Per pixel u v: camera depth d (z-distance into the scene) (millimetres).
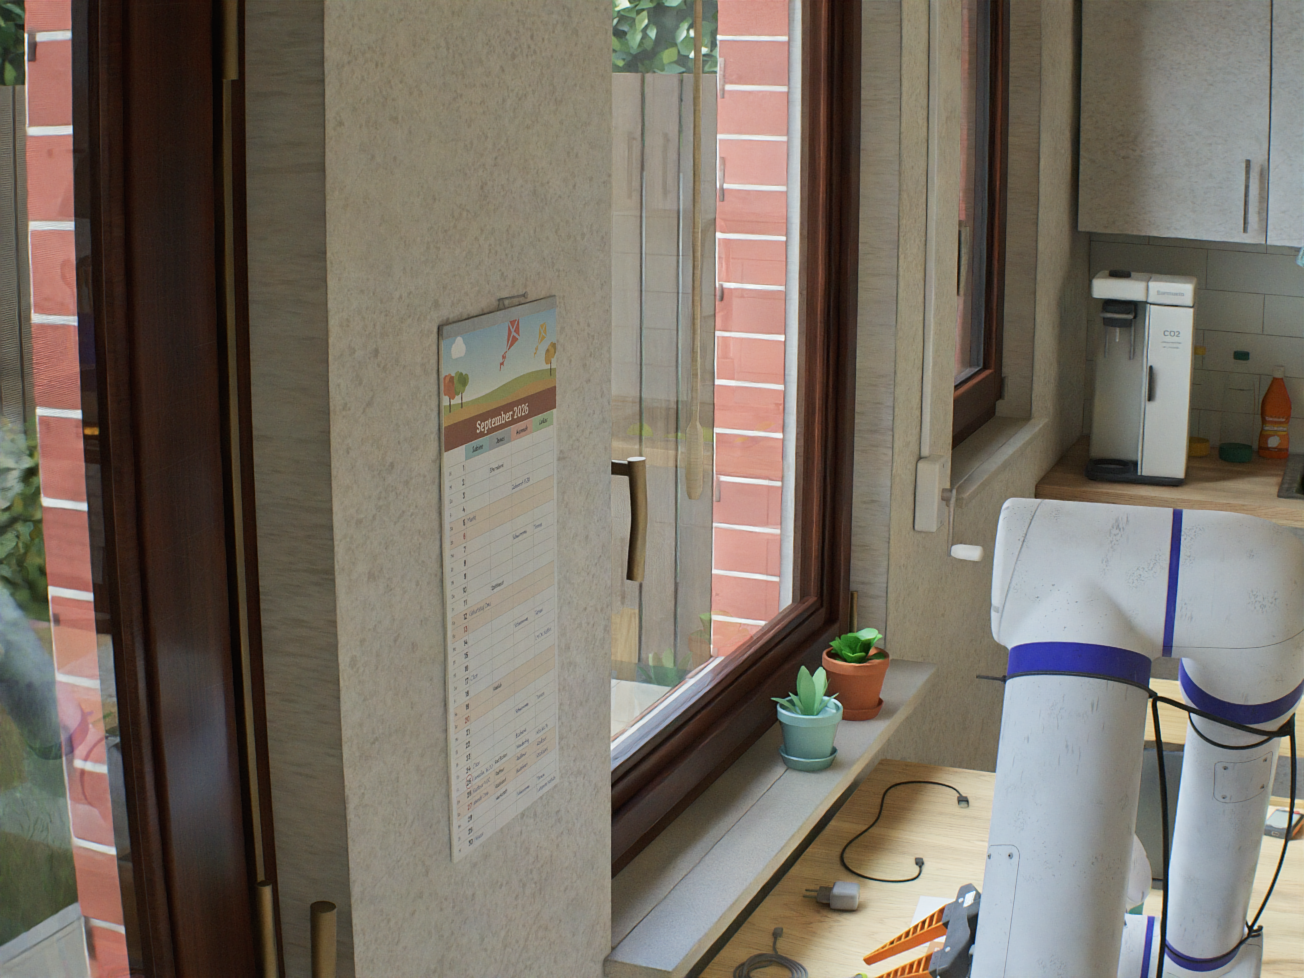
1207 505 3991
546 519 1795
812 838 2754
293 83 1391
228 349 1390
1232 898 1693
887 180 2889
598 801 1986
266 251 1429
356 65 1415
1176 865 1704
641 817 2243
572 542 1867
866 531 3016
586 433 1875
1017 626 1478
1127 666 1436
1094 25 4160
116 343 1281
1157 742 1461
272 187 1416
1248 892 1707
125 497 1305
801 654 2788
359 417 1471
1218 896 1687
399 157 1490
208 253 1360
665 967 2009
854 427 2933
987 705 3878
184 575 1368
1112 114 4186
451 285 1590
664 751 2344
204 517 1386
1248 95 4050
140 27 1253
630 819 2210
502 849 1777
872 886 2497
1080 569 1451
